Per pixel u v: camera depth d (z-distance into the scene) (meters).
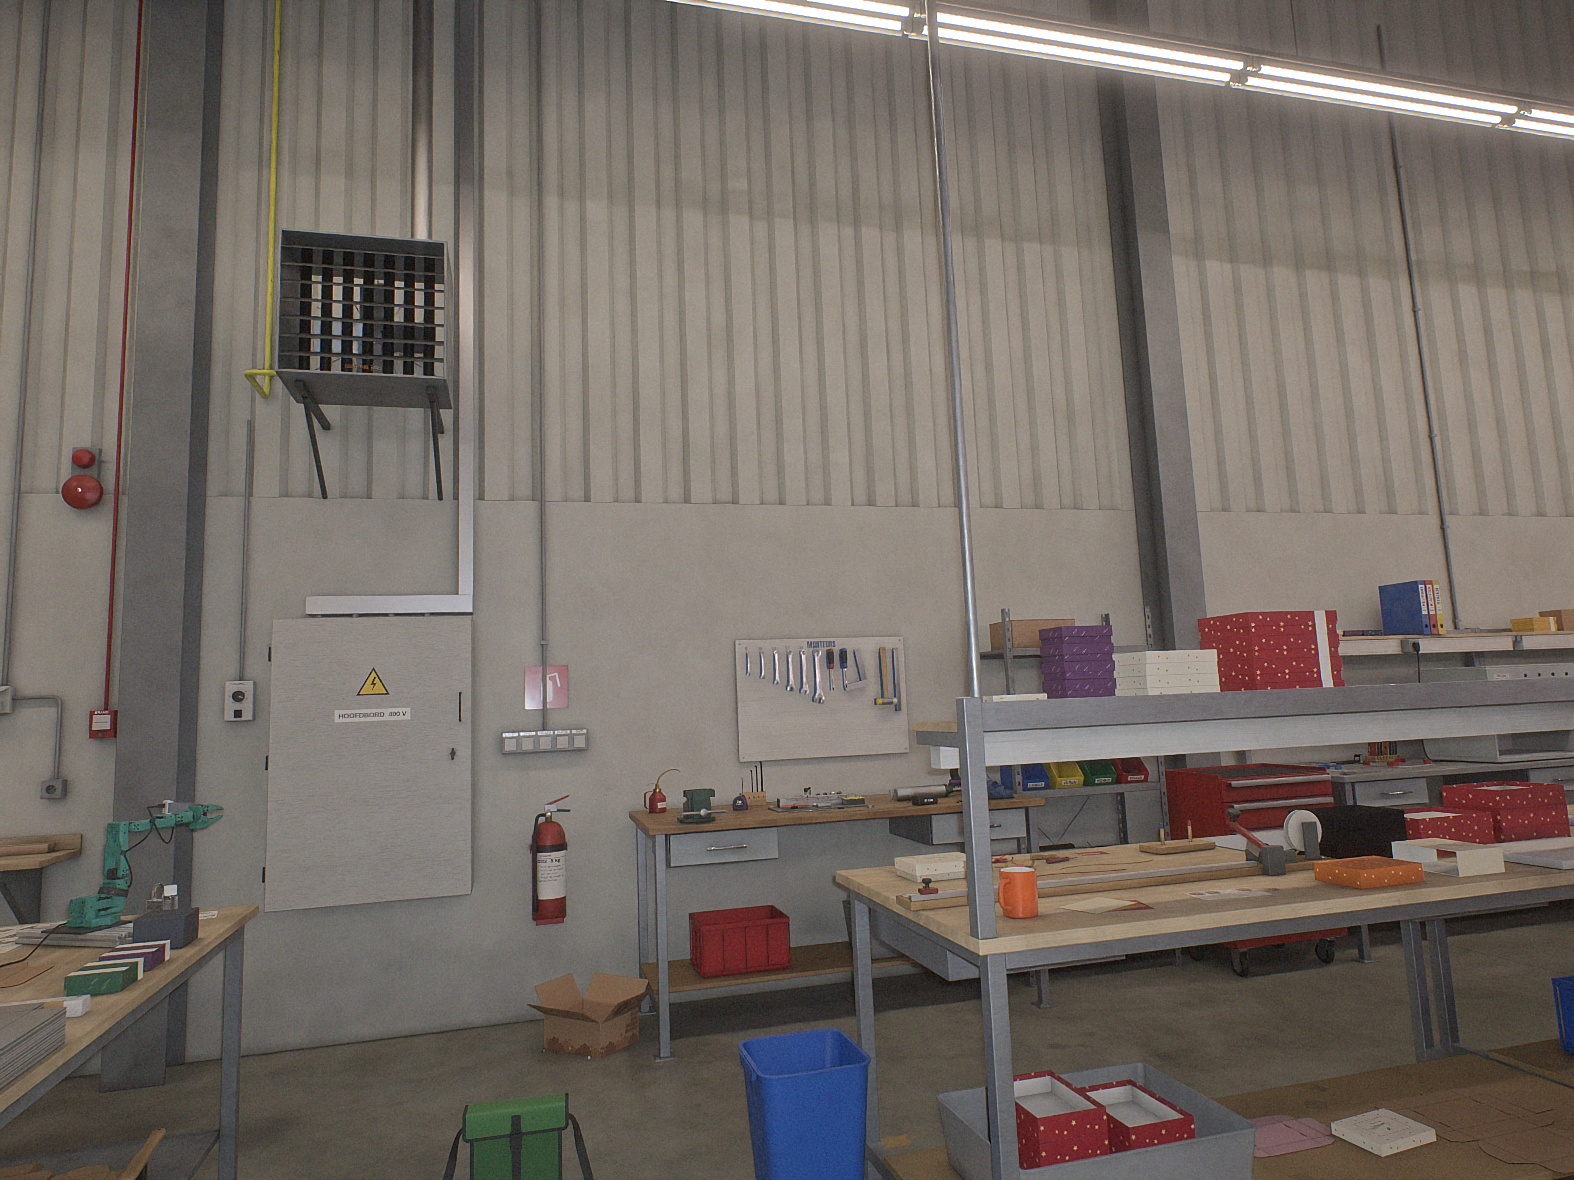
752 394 5.147
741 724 4.871
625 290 5.078
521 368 4.879
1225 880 2.408
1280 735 2.434
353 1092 3.678
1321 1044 3.756
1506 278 6.770
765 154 5.394
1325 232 6.391
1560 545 6.527
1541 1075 2.890
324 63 4.789
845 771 5.001
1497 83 7.026
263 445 4.479
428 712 4.255
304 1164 3.093
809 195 5.437
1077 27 3.968
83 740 4.134
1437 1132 2.506
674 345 5.108
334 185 4.722
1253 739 2.411
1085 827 5.317
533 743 4.562
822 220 5.396
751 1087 2.459
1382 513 6.208
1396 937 5.264
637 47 5.243
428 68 4.376
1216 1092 3.352
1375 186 6.575
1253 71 4.209
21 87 4.414
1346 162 6.530
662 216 5.188
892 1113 3.291
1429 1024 3.158
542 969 4.490
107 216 4.450
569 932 4.543
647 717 4.773
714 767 4.826
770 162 5.369
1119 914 2.090
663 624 4.856
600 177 5.087
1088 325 5.811
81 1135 3.388
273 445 4.490
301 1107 3.554
